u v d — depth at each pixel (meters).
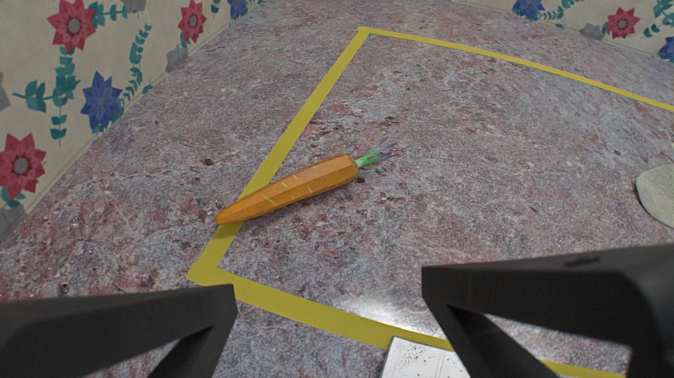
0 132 0.281
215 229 0.324
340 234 0.320
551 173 0.369
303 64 0.521
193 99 0.467
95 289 0.277
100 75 0.394
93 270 0.290
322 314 0.270
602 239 0.308
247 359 0.245
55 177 0.363
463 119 0.432
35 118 0.318
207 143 0.405
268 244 0.313
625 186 0.355
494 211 0.335
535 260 0.064
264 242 0.315
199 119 0.436
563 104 0.462
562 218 0.327
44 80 0.316
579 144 0.404
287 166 0.378
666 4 0.539
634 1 0.558
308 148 0.396
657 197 0.338
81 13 0.335
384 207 0.340
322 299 0.279
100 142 0.412
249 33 0.603
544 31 0.642
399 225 0.326
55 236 0.313
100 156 0.394
